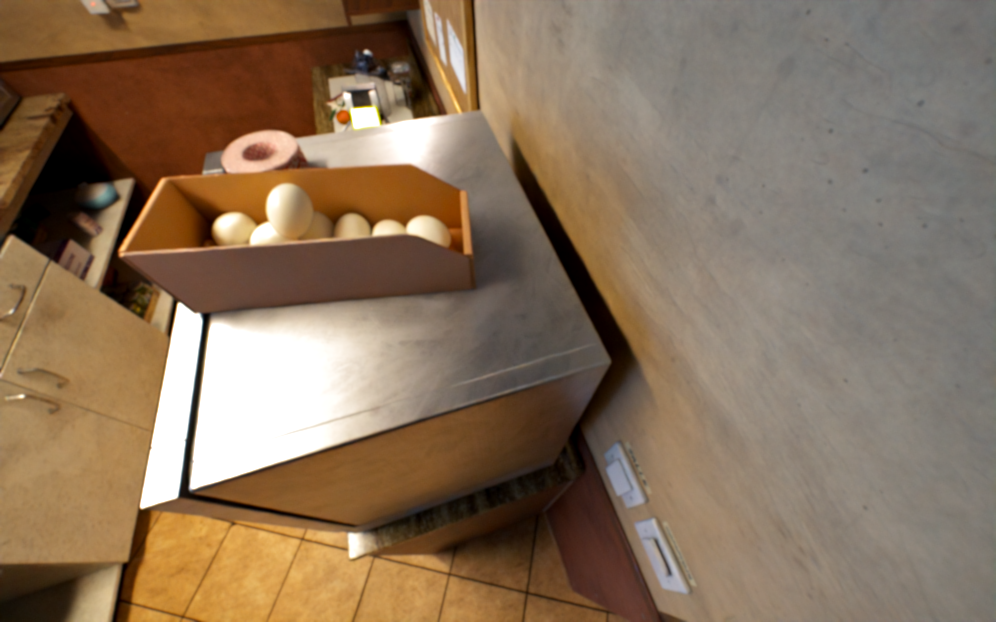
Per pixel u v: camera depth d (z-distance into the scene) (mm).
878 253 184
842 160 189
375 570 1470
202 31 1624
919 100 156
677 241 326
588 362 391
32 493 1148
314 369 380
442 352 394
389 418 354
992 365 156
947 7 142
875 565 227
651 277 379
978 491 171
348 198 434
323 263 369
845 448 227
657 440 455
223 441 340
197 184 396
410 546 901
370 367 383
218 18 1607
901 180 169
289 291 399
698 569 439
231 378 373
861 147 180
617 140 375
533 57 519
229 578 1447
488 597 1432
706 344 324
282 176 401
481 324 413
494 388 373
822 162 198
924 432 185
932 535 193
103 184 1843
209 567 1466
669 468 444
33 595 1314
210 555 1485
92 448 1364
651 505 520
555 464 859
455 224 486
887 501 211
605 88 372
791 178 216
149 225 358
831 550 255
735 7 223
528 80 557
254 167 491
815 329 226
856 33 171
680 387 379
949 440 176
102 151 1843
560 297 436
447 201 454
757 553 330
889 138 169
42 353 1281
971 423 167
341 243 349
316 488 420
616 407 551
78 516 1259
